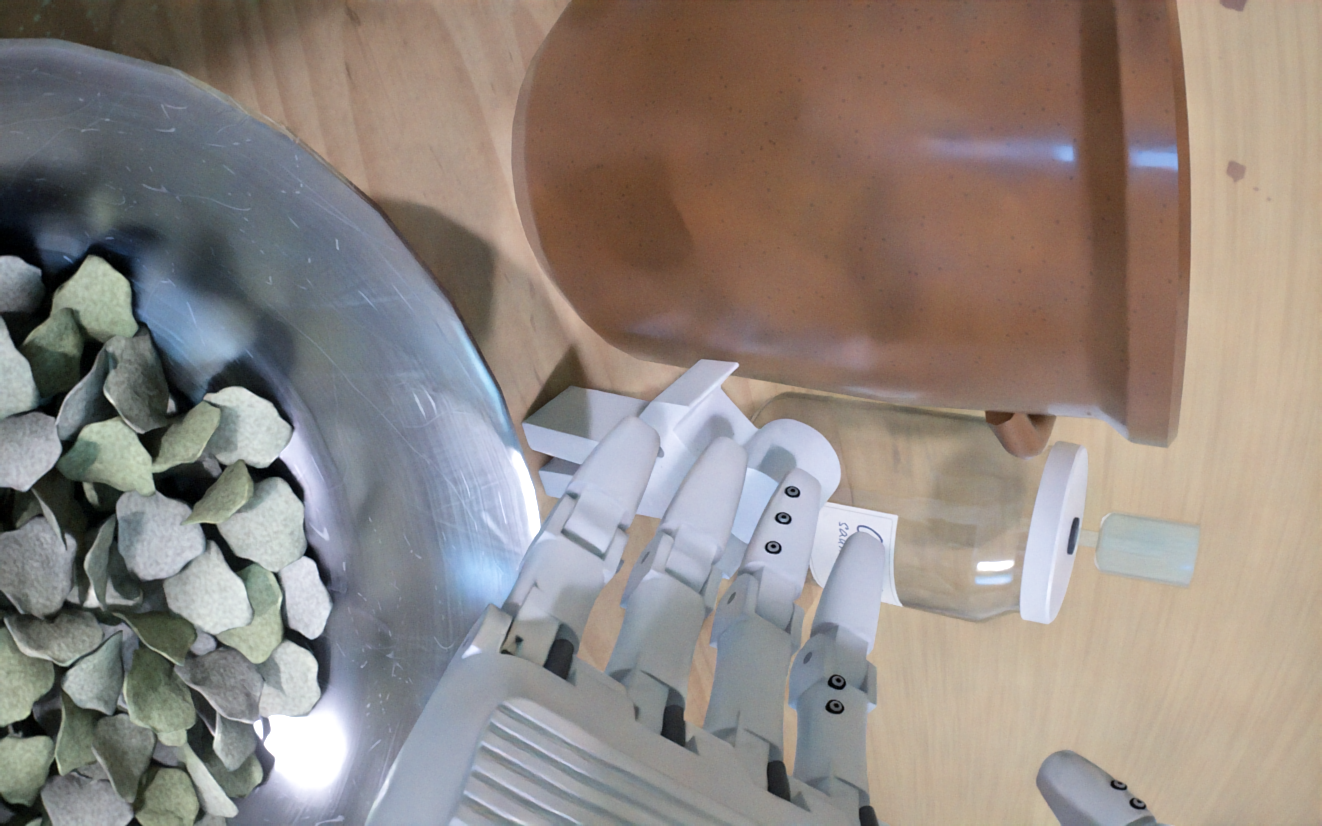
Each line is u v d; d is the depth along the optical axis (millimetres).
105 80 88
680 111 212
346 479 185
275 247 138
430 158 246
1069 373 189
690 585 152
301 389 172
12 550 126
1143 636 478
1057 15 151
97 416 141
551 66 244
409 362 157
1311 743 423
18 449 123
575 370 315
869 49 177
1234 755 480
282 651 184
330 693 194
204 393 168
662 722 128
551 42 249
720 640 153
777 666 144
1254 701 442
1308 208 272
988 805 714
